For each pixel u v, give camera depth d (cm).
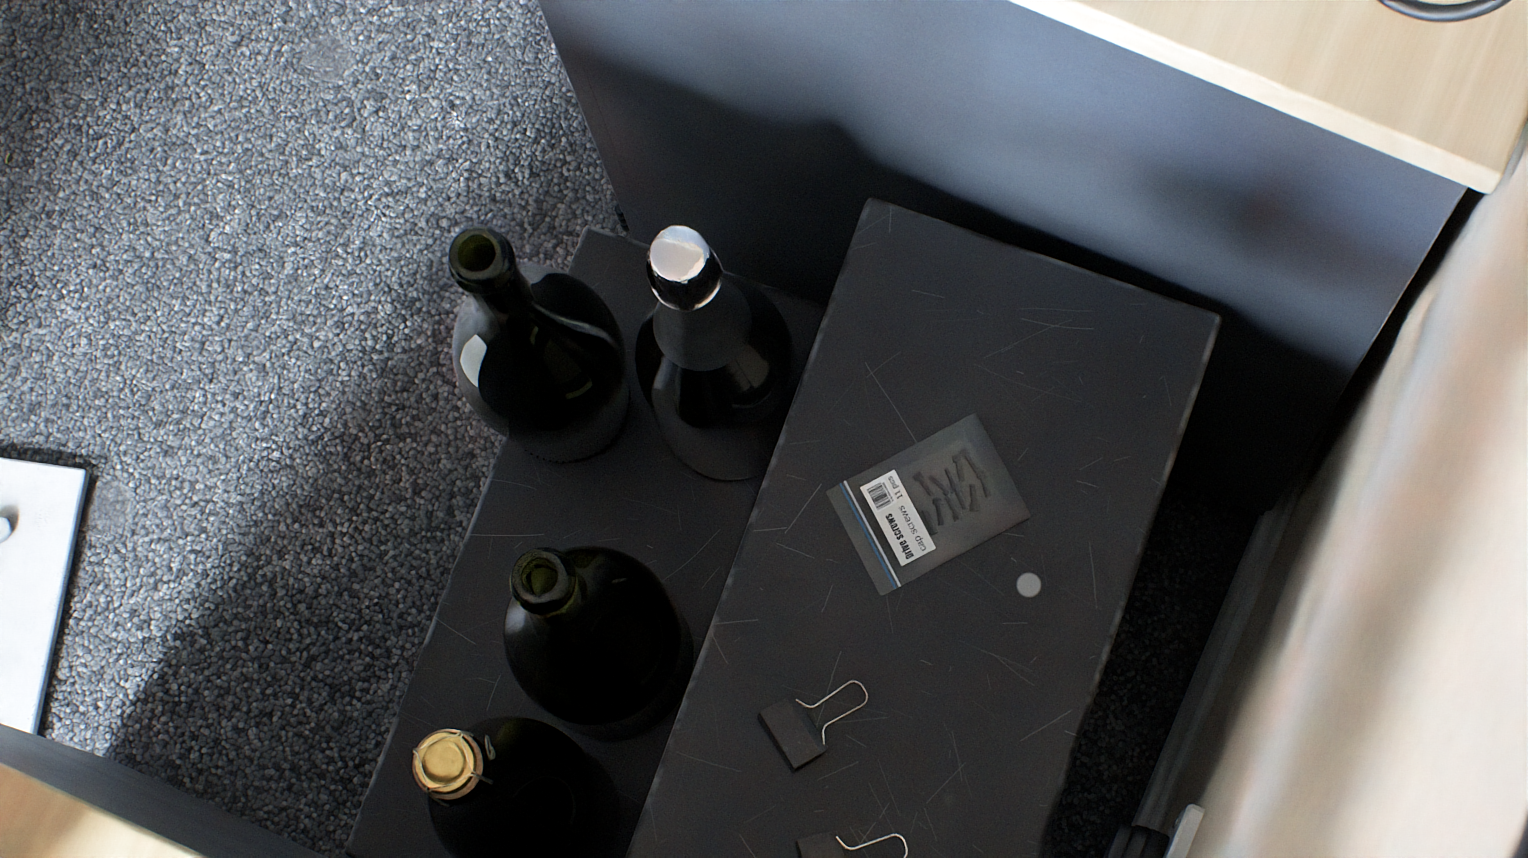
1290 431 152.2
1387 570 85.5
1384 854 57.6
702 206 160.3
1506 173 106.7
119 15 191.4
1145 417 132.8
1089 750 179.7
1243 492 170.7
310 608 182.9
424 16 190.8
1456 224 125.3
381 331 186.5
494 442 184.8
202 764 181.1
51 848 105.1
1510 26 102.5
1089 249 135.7
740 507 158.0
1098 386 133.1
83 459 185.3
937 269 134.5
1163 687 180.4
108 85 190.4
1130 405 132.9
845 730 130.2
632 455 158.7
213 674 182.2
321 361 186.2
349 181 188.6
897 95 125.6
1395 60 102.4
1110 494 132.1
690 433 145.9
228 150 189.2
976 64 117.1
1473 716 53.0
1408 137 101.9
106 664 182.5
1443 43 102.5
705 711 130.6
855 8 116.9
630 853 129.4
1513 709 48.4
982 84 119.2
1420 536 79.3
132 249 188.1
